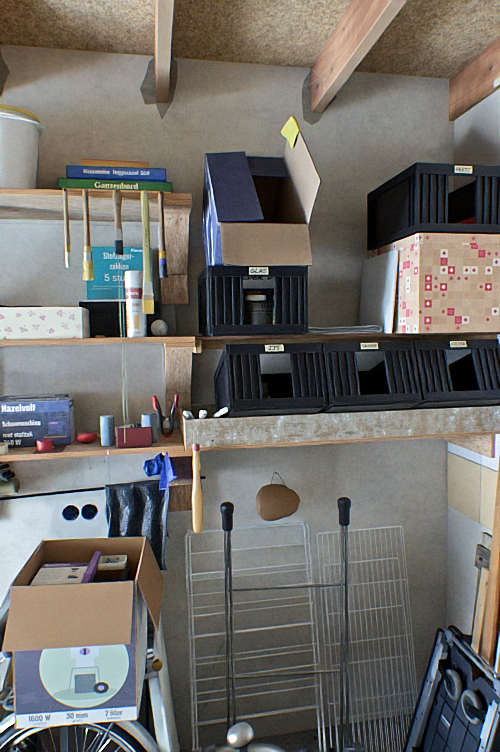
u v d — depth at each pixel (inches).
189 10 68.11
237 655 89.28
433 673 81.49
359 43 64.29
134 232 80.73
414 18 70.64
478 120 82.06
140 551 72.29
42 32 72.56
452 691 76.90
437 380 72.97
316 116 84.30
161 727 73.23
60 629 56.15
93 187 68.84
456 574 92.14
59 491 80.41
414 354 73.13
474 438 83.92
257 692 90.48
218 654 88.65
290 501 85.87
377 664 94.22
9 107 63.20
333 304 87.38
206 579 84.82
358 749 38.21
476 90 80.72
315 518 89.84
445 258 67.74
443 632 82.76
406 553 93.49
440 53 79.75
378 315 77.04
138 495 81.72
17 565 81.56
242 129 82.42
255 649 89.78
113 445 70.90
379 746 88.79
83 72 77.61
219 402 79.89
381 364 82.96
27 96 76.51
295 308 68.89
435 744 79.44
